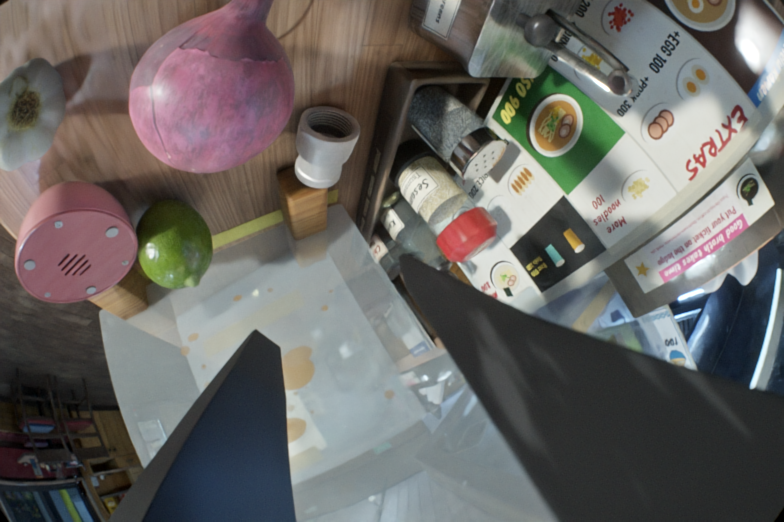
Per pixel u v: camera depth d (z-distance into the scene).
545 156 0.204
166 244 0.130
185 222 0.141
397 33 0.149
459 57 0.128
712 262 0.122
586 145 0.169
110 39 0.056
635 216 0.155
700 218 0.125
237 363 0.055
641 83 0.111
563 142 0.185
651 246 0.172
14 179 0.050
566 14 0.114
